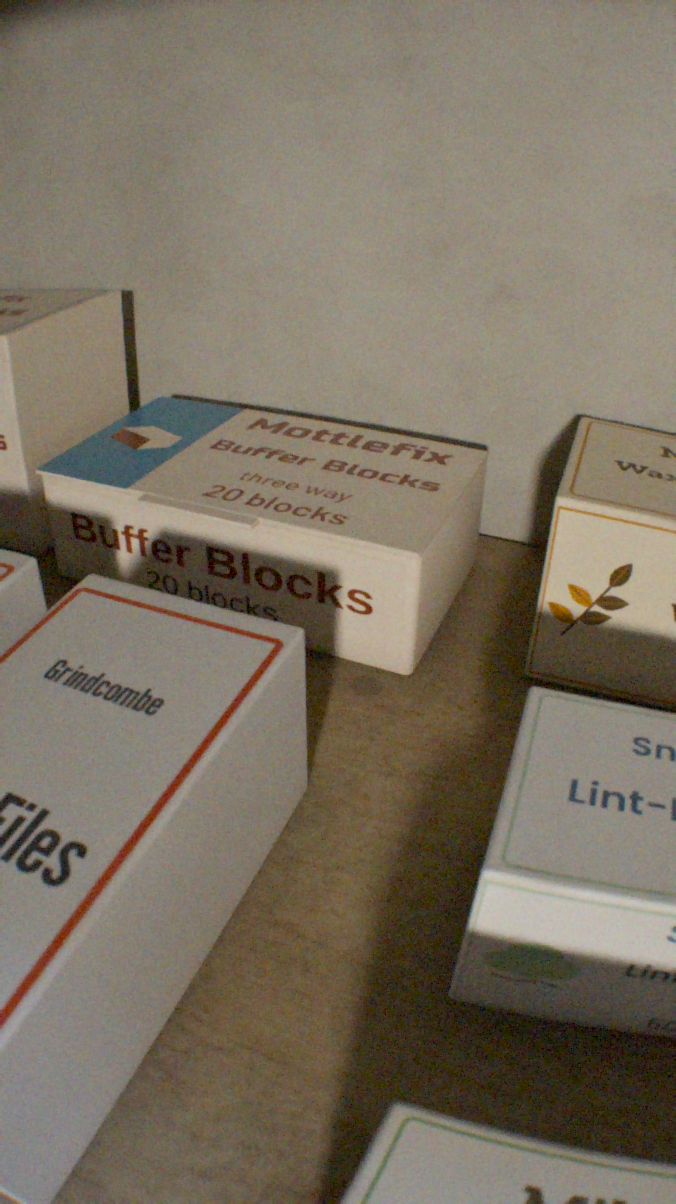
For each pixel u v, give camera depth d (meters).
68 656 0.234
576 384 0.400
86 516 0.378
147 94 0.391
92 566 0.394
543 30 0.307
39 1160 0.139
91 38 0.379
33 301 0.423
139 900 0.176
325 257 0.412
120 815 0.182
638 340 0.375
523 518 0.451
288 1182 0.161
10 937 0.148
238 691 0.224
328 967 0.225
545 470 0.431
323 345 0.440
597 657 0.331
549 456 0.426
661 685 0.326
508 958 0.194
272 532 0.338
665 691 0.326
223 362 0.468
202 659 0.236
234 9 0.348
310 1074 0.192
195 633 0.247
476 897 0.184
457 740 0.315
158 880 0.184
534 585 0.414
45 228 0.461
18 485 0.403
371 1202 0.107
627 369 0.385
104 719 0.211
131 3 0.360
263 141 0.387
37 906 0.156
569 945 0.183
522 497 0.444
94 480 0.362
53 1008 0.143
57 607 0.256
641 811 0.193
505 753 0.309
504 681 0.347
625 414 0.398
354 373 0.443
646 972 0.181
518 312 0.392
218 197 0.413
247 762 0.227
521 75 0.324
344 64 0.350
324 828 0.275
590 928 0.177
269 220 0.411
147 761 0.199
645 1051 0.194
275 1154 0.169
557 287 0.377
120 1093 0.179
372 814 0.281
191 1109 0.179
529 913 0.181
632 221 0.345
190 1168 0.162
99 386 0.445
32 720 0.209
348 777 0.297
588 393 0.400
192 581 0.371
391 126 0.361
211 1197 0.155
